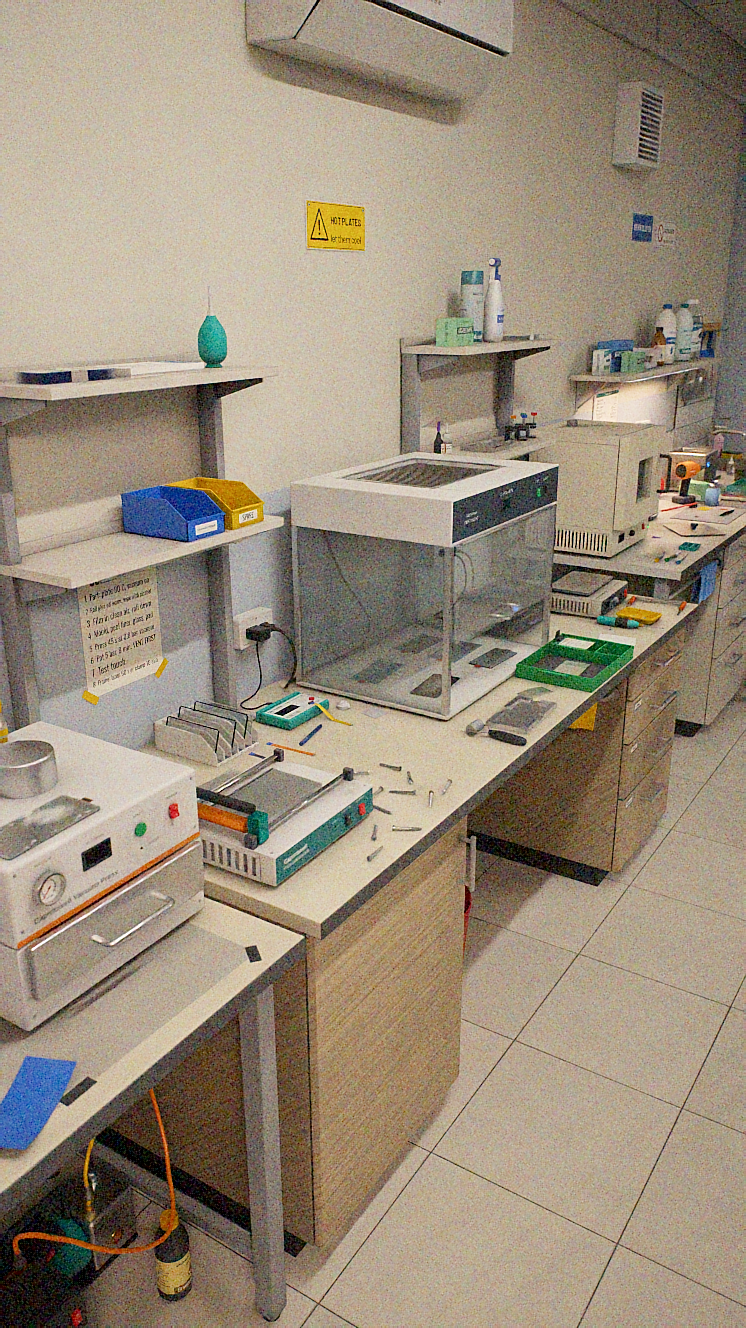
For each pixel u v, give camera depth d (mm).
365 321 2590
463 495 2169
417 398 2766
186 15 1921
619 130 3670
